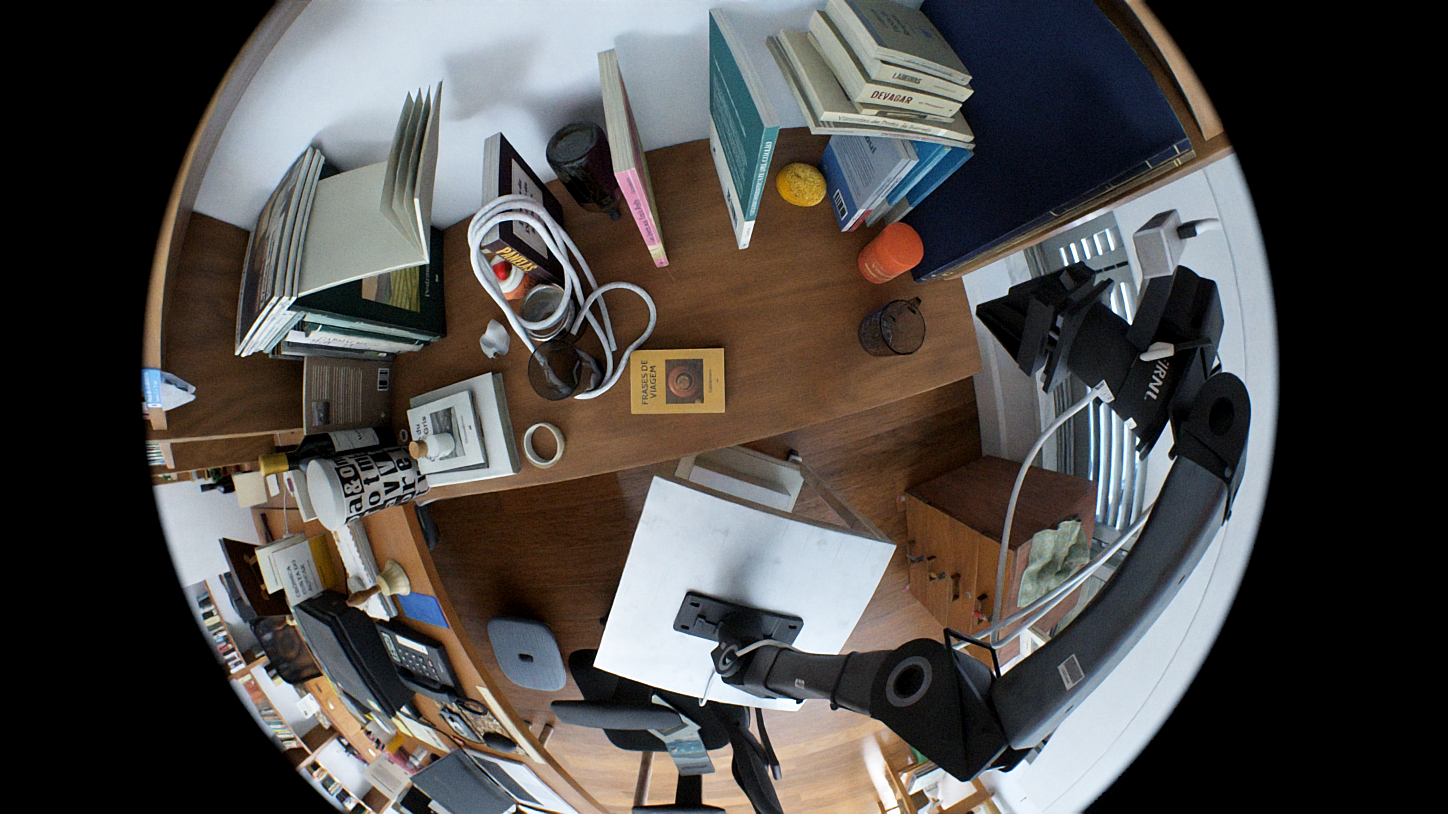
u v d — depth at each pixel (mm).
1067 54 86
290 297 166
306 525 460
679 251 483
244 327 141
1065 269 185
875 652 201
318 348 292
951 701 107
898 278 482
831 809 1124
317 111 123
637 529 459
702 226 484
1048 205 198
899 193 373
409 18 113
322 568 412
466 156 353
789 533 458
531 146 393
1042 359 199
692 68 333
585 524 1196
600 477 1200
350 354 372
